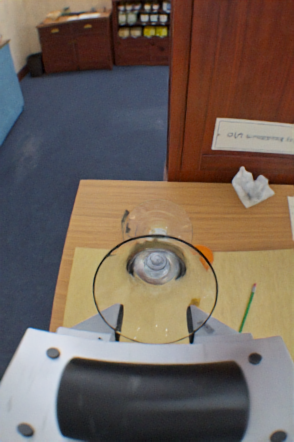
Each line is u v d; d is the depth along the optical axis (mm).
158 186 766
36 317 1302
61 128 2394
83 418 52
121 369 71
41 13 2848
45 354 87
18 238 1638
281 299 543
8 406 56
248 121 631
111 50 3057
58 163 2095
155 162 2103
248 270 597
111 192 751
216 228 678
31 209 1797
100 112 2548
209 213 708
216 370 70
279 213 706
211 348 97
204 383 64
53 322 509
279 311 524
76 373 66
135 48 3080
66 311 526
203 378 67
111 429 51
